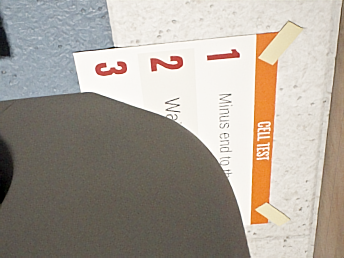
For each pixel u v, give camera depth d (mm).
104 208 66
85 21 657
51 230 63
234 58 685
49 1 642
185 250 58
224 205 64
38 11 650
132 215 64
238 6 643
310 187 827
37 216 66
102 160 77
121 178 71
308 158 790
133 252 58
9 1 642
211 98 723
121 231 62
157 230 61
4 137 92
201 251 57
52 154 81
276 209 852
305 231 889
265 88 712
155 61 688
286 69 697
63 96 121
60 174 74
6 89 719
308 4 641
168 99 724
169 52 680
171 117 742
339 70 672
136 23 658
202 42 671
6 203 69
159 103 728
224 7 644
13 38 672
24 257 60
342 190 708
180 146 78
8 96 726
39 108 111
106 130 88
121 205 66
